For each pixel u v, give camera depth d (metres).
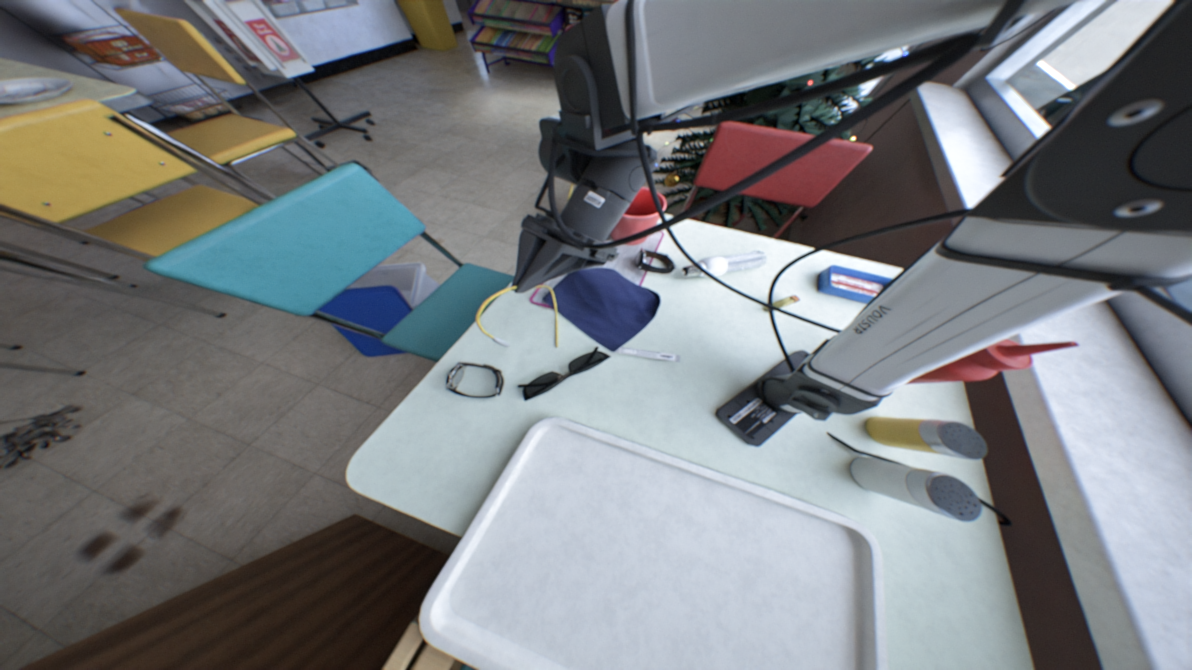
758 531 0.267
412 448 0.308
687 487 0.284
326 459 0.884
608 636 0.225
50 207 0.576
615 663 0.217
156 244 0.778
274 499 0.822
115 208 1.481
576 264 0.292
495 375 0.358
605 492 0.279
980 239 0.100
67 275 0.818
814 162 0.634
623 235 0.463
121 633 0.399
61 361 1.020
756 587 0.244
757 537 0.264
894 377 0.183
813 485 0.304
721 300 0.442
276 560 0.587
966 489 0.241
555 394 0.348
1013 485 0.374
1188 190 0.063
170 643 0.406
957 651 0.240
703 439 0.326
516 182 1.768
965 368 0.260
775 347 0.399
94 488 0.819
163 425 0.918
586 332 0.398
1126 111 0.061
